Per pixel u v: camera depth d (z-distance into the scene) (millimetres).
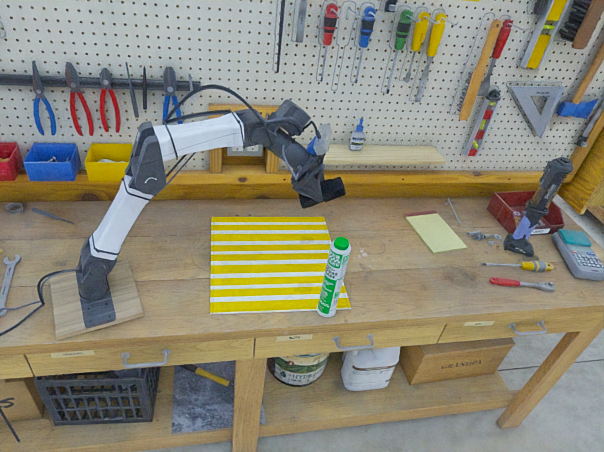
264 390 1716
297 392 1725
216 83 1203
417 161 1359
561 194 1721
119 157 1288
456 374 1824
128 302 1085
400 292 1239
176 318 1086
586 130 1497
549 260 1425
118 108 1178
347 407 1698
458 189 1650
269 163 1371
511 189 1696
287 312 1139
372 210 1535
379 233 1438
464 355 1735
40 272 1153
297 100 1275
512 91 1376
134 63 1134
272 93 1248
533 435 1902
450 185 1631
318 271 1262
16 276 1134
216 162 1338
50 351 1012
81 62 1111
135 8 1055
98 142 1253
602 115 1465
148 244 1280
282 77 1224
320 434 1806
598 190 1578
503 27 1214
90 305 1053
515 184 1683
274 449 1739
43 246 1228
